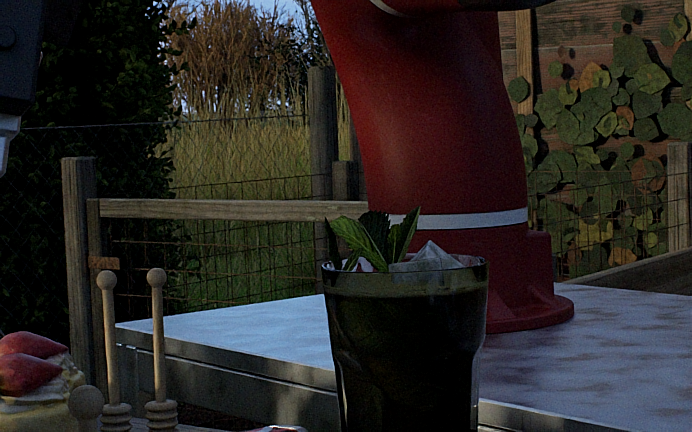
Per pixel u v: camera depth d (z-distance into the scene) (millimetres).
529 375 885
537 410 785
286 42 45075
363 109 1107
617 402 796
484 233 1086
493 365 924
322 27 1108
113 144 3891
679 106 2914
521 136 3147
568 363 922
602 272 2231
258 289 7336
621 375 875
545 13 3101
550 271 1132
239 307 1251
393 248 696
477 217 1084
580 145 3060
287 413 982
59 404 782
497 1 936
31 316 3706
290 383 979
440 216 1081
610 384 848
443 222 1081
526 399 813
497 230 1092
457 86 1084
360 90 1102
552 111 3093
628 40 2969
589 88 3032
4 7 342
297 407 972
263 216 2279
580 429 758
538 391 834
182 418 2556
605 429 744
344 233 696
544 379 870
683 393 814
